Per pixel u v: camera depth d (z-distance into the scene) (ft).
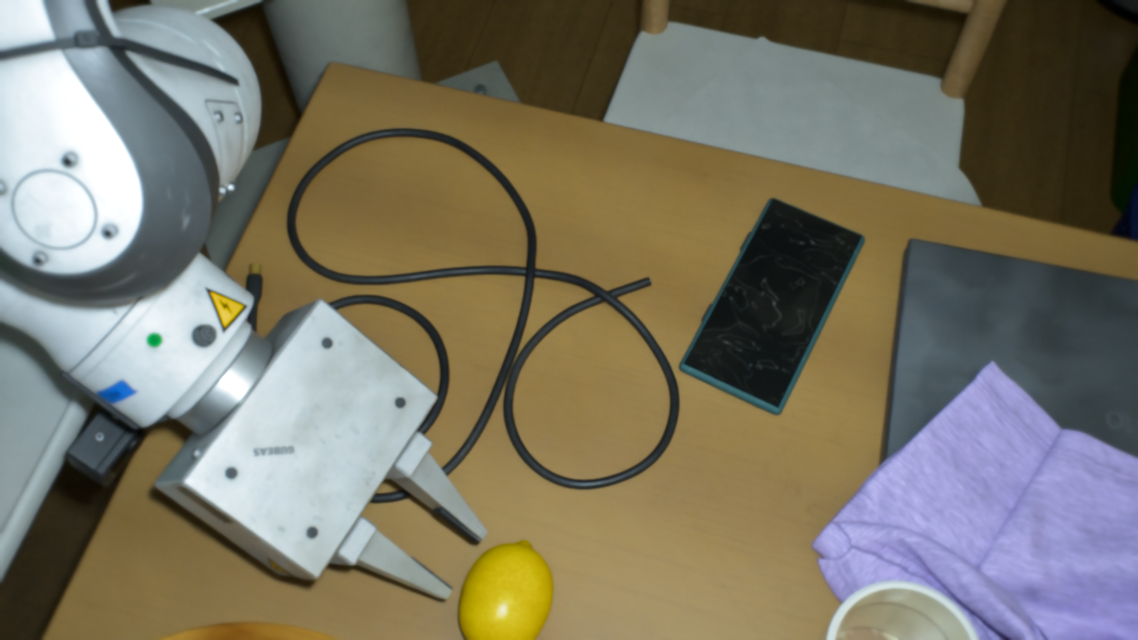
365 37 3.889
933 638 2.094
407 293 2.634
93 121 1.370
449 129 2.853
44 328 1.777
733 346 2.518
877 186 2.754
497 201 2.750
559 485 2.396
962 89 4.019
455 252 2.684
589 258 2.671
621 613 2.281
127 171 1.389
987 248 2.667
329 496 1.944
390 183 2.779
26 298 1.735
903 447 2.325
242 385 1.888
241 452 1.873
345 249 2.692
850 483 2.402
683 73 4.131
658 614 2.279
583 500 2.393
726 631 2.261
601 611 2.283
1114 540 2.202
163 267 1.489
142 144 1.395
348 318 2.605
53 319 1.763
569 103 5.938
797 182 2.763
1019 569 2.200
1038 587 2.205
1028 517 2.230
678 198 2.746
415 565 2.083
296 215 2.726
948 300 2.517
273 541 1.881
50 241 1.398
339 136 2.848
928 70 6.007
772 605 2.284
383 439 2.014
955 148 3.957
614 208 2.735
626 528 2.363
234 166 1.676
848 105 4.050
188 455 1.911
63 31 1.349
